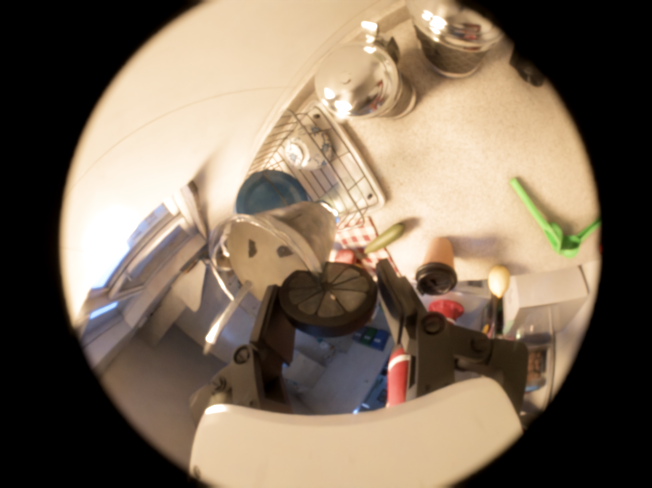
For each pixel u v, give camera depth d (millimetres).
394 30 84
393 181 302
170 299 1085
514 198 154
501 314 555
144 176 115
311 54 132
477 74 74
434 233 319
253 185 354
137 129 53
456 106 137
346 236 496
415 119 194
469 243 273
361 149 291
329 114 252
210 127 168
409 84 141
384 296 76
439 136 190
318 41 105
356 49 68
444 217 281
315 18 58
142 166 99
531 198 124
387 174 299
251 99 175
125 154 58
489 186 181
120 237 123
